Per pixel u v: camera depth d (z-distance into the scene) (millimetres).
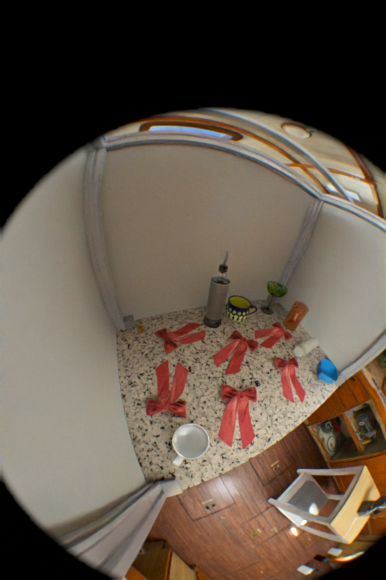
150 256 370
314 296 579
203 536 549
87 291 243
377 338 349
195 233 367
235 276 578
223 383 442
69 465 72
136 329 512
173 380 419
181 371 441
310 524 566
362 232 236
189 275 491
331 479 883
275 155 271
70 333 163
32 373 68
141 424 330
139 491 178
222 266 395
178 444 309
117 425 258
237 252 482
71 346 162
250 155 134
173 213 285
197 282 531
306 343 550
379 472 378
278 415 404
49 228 57
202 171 189
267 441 353
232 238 425
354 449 767
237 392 409
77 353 179
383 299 283
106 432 196
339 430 1044
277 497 817
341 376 495
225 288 439
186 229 345
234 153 135
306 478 816
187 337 524
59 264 115
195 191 245
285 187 265
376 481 366
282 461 1034
